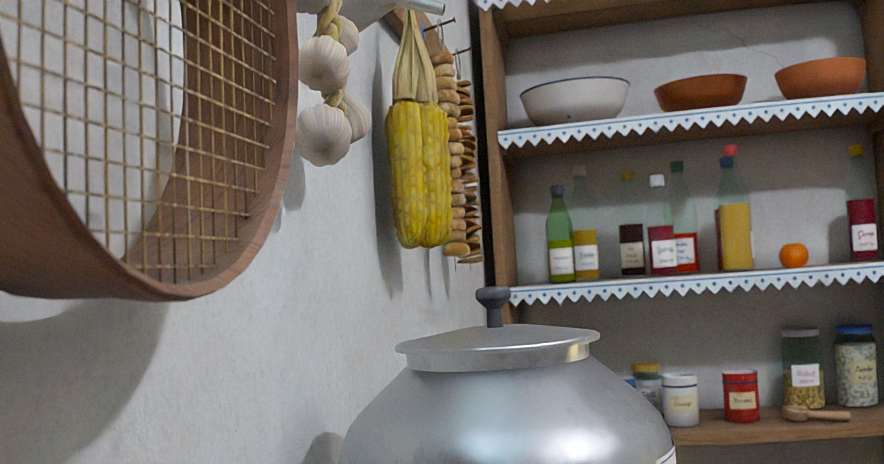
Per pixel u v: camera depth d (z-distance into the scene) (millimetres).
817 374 1900
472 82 1914
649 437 567
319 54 593
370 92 966
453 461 527
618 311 2093
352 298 837
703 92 1816
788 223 2018
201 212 366
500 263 1866
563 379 574
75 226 263
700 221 2058
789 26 2024
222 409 534
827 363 1994
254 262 599
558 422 540
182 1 352
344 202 831
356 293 853
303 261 701
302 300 692
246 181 414
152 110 471
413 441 549
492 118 1875
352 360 824
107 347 412
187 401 489
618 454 539
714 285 1762
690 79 1817
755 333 2028
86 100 285
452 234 1169
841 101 1720
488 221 2053
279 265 646
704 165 2059
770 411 1939
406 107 927
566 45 2131
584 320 2110
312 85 609
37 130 368
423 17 1211
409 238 925
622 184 2097
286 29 454
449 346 585
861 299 1980
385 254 985
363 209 901
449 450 531
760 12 2038
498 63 1985
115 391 416
